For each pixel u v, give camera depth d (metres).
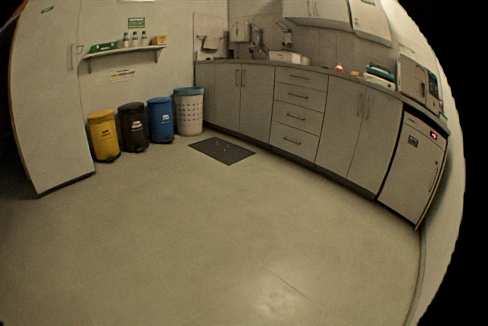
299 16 1.187
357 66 1.216
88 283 0.675
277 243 0.934
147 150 1.934
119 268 0.784
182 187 1.376
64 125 1.139
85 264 0.766
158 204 1.213
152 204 1.211
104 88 1.661
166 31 1.761
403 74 0.601
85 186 1.367
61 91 1.008
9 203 1.057
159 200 1.248
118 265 0.798
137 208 1.172
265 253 0.884
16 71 0.621
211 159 1.746
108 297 0.637
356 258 0.761
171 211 1.159
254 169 1.594
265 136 1.816
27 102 0.827
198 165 1.651
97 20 1.199
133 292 0.683
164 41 1.669
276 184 1.403
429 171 0.609
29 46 0.599
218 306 0.652
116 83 1.723
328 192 1.298
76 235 0.924
